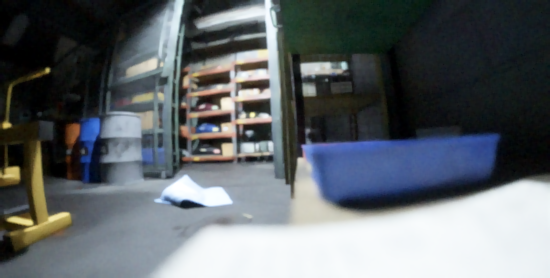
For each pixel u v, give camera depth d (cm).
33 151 27.4
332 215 12.3
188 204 77.5
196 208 72.2
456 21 31.2
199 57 343.3
